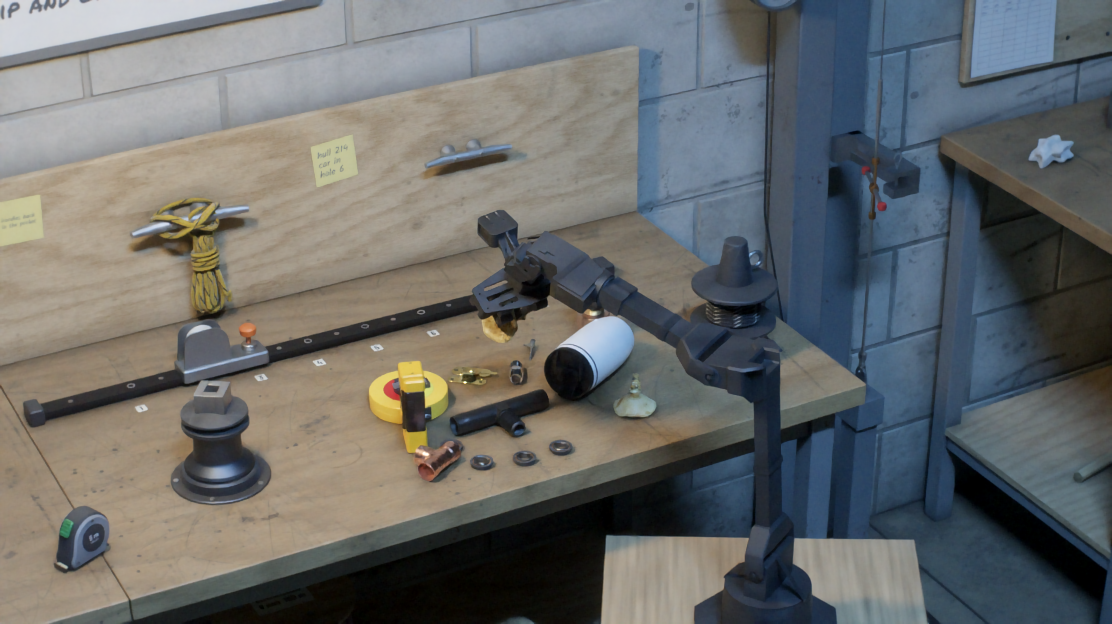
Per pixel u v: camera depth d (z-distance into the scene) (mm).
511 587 3998
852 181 4180
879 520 4613
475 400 3314
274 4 3398
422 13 3556
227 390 3050
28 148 3313
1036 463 4364
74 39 3255
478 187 3713
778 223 4043
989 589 4381
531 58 3699
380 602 3956
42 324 3413
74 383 3361
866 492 4085
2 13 3177
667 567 3197
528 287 3046
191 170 3428
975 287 4472
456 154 3625
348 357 3433
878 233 4271
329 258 3628
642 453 3185
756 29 3906
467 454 3176
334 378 3374
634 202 3891
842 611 3094
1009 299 4540
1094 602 4333
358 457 3169
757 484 2929
